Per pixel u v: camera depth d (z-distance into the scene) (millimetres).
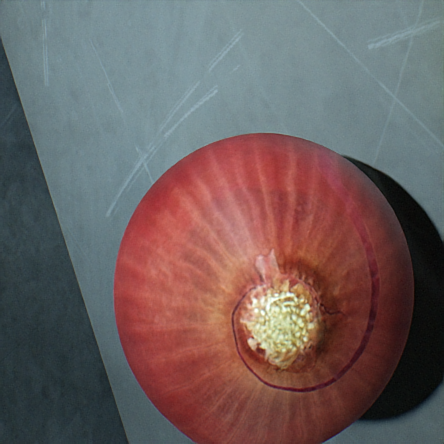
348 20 189
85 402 249
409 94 181
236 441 137
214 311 128
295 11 198
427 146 179
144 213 153
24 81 271
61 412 241
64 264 262
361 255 137
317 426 136
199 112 222
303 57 198
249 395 129
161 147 233
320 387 130
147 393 147
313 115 198
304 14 196
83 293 263
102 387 256
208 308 129
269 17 203
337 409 136
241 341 124
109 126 246
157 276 139
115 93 243
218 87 216
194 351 131
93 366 256
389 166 186
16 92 273
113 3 239
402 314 145
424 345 185
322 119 196
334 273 130
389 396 193
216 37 215
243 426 133
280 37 202
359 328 132
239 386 128
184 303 133
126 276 148
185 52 223
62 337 251
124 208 246
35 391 237
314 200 140
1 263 243
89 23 247
